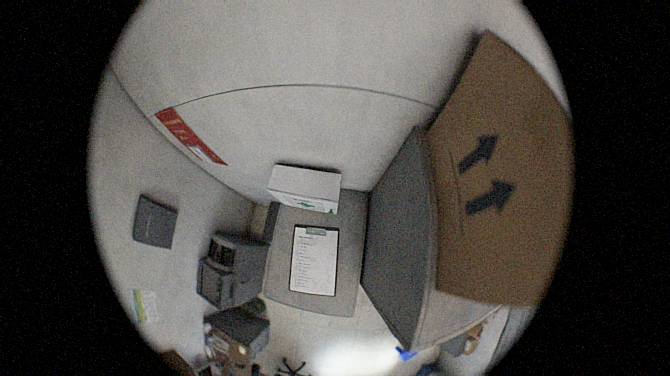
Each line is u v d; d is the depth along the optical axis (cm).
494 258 6.5
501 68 5.9
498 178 8.5
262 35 16.7
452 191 17.2
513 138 6.3
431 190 22.2
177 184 70.8
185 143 57.6
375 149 40.5
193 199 88.7
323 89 26.3
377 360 88.4
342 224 65.2
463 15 7.1
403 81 21.2
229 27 14.0
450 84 18.0
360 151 42.8
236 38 16.3
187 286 61.0
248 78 24.6
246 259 114.5
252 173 78.8
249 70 22.9
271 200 146.1
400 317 17.2
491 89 8.5
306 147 45.7
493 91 8.3
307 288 51.6
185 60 17.1
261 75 24.1
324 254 58.8
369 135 35.9
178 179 71.8
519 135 5.3
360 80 23.2
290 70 23.1
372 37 16.0
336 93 26.7
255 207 199.0
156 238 40.5
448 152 19.2
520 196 5.1
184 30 10.5
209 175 109.0
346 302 48.7
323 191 49.8
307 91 27.1
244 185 112.6
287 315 130.2
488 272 6.6
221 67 21.4
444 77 17.4
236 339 61.3
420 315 12.8
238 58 20.1
